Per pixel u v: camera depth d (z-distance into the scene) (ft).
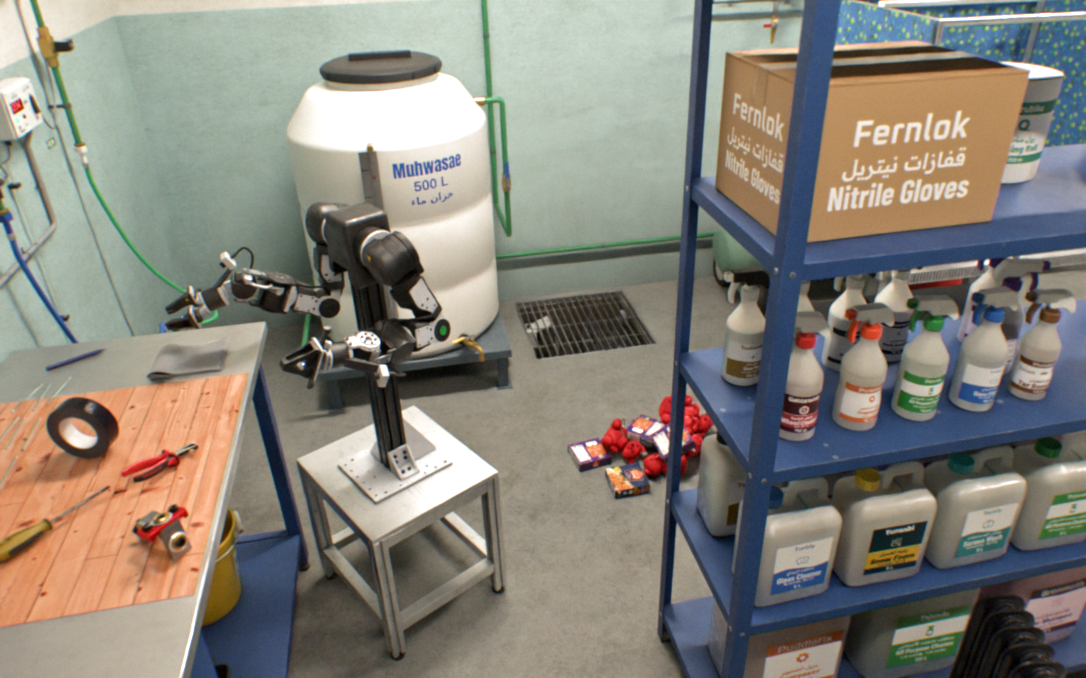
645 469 9.414
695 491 6.638
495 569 7.751
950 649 6.501
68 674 3.850
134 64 10.645
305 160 9.583
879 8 8.365
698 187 5.116
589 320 13.928
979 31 10.480
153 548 4.594
